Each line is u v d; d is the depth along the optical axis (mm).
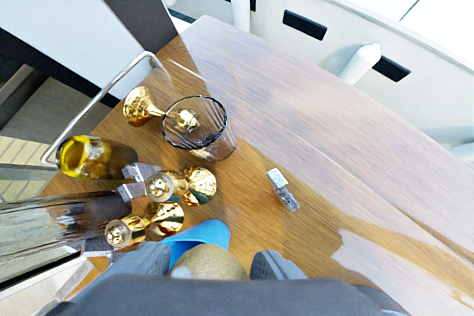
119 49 289
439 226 234
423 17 986
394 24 979
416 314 172
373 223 196
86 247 180
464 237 226
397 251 187
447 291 172
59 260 706
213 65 322
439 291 173
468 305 166
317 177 213
